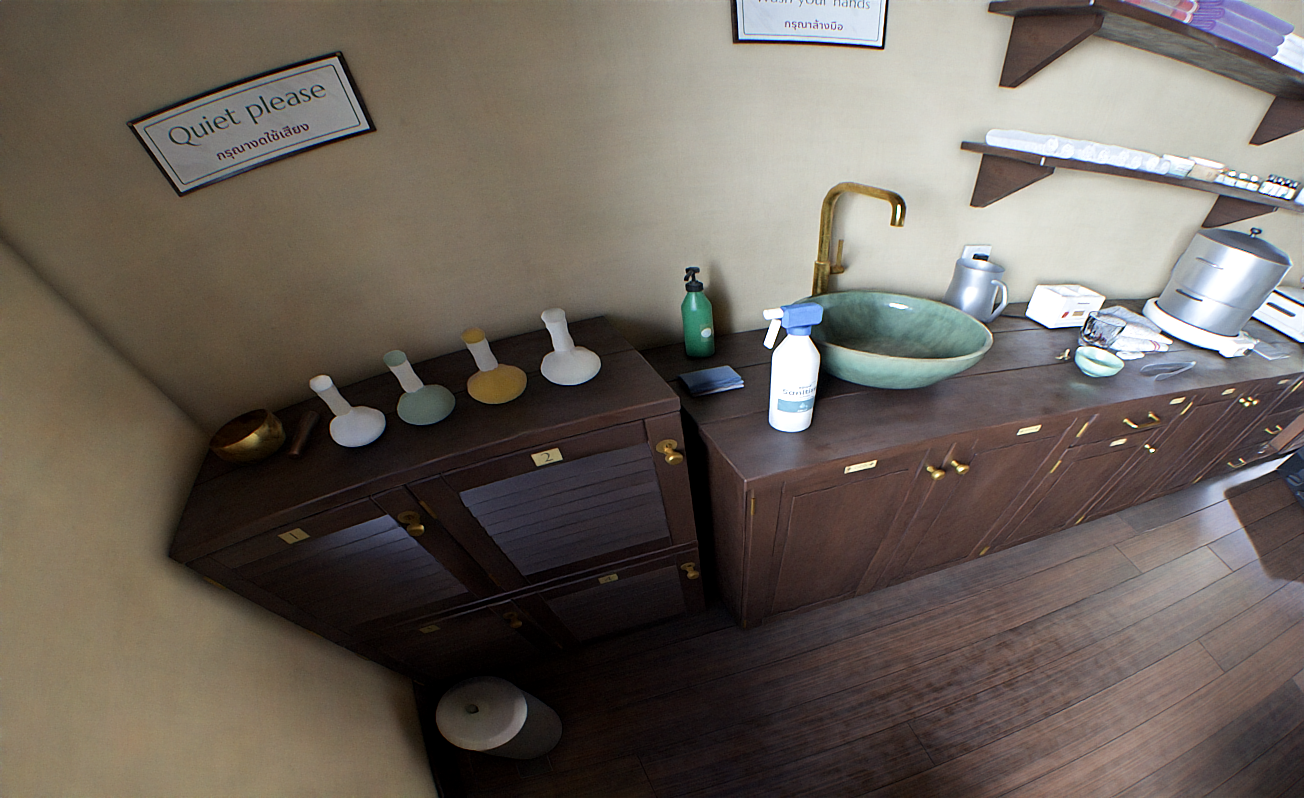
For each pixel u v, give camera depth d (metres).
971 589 1.534
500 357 0.838
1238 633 1.314
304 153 0.451
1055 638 1.403
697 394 0.885
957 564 1.500
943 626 1.471
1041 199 0.802
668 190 0.690
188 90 0.303
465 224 0.657
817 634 1.499
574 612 1.259
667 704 1.416
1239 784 1.039
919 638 1.457
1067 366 0.902
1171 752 1.140
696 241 0.807
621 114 0.535
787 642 1.493
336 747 0.894
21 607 0.379
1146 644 1.348
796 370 0.677
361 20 0.301
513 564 0.982
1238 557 1.486
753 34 0.424
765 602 1.304
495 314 0.848
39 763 0.334
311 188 0.507
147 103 0.295
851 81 0.521
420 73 0.396
